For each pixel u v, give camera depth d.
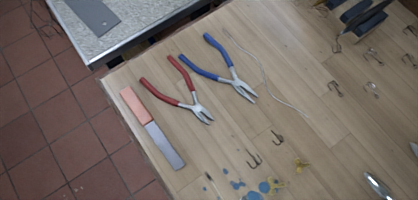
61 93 1.350
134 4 0.538
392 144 0.437
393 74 0.478
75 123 1.297
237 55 0.496
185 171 0.429
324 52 0.495
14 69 1.400
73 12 0.534
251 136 0.446
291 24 0.516
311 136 0.444
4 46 1.447
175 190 0.420
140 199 1.178
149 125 0.449
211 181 0.423
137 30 0.517
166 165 0.433
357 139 0.441
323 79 0.477
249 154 0.436
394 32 0.506
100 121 1.298
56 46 1.441
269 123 0.452
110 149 1.253
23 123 1.302
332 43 0.501
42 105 1.331
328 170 0.425
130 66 0.492
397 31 0.507
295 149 0.437
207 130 0.450
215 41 0.495
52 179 1.212
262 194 0.416
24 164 1.236
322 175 0.423
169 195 0.417
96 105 1.326
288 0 0.534
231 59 0.493
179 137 0.447
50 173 1.221
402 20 0.515
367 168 0.425
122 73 0.488
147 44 1.072
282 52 0.496
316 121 0.452
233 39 0.507
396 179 0.419
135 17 0.527
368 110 0.457
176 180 0.425
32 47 1.442
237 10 0.528
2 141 1.274
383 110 0.456
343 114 0.455
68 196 1.187
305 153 0.435
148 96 0.472
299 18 0.520
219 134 0.448
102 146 1.258
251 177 0.424
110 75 0.487
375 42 0.500
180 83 0.479
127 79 0.484
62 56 1.420
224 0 0.728
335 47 0.498
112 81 0.483
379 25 0.498
